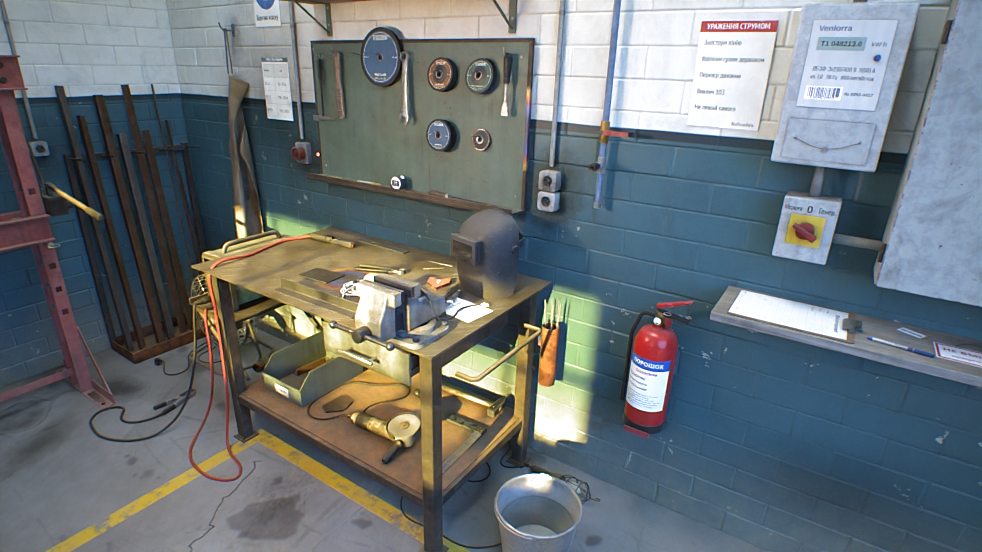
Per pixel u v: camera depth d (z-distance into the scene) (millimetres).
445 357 1804
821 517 1806
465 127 2113
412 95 2211
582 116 1867
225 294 2214
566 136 1923
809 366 1690
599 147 1866
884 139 1416
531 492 1935
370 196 2561
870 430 1641
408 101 2232
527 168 2024
